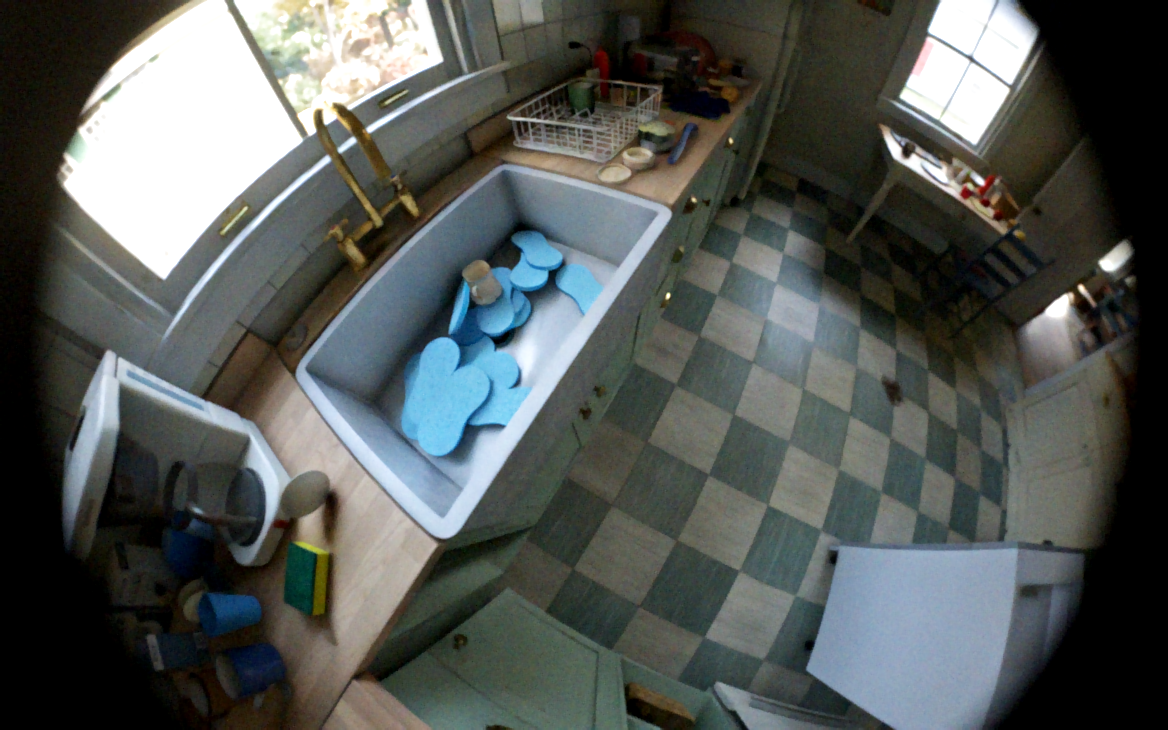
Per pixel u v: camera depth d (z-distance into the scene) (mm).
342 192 522
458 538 444
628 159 677
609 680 624
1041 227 791
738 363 1417
